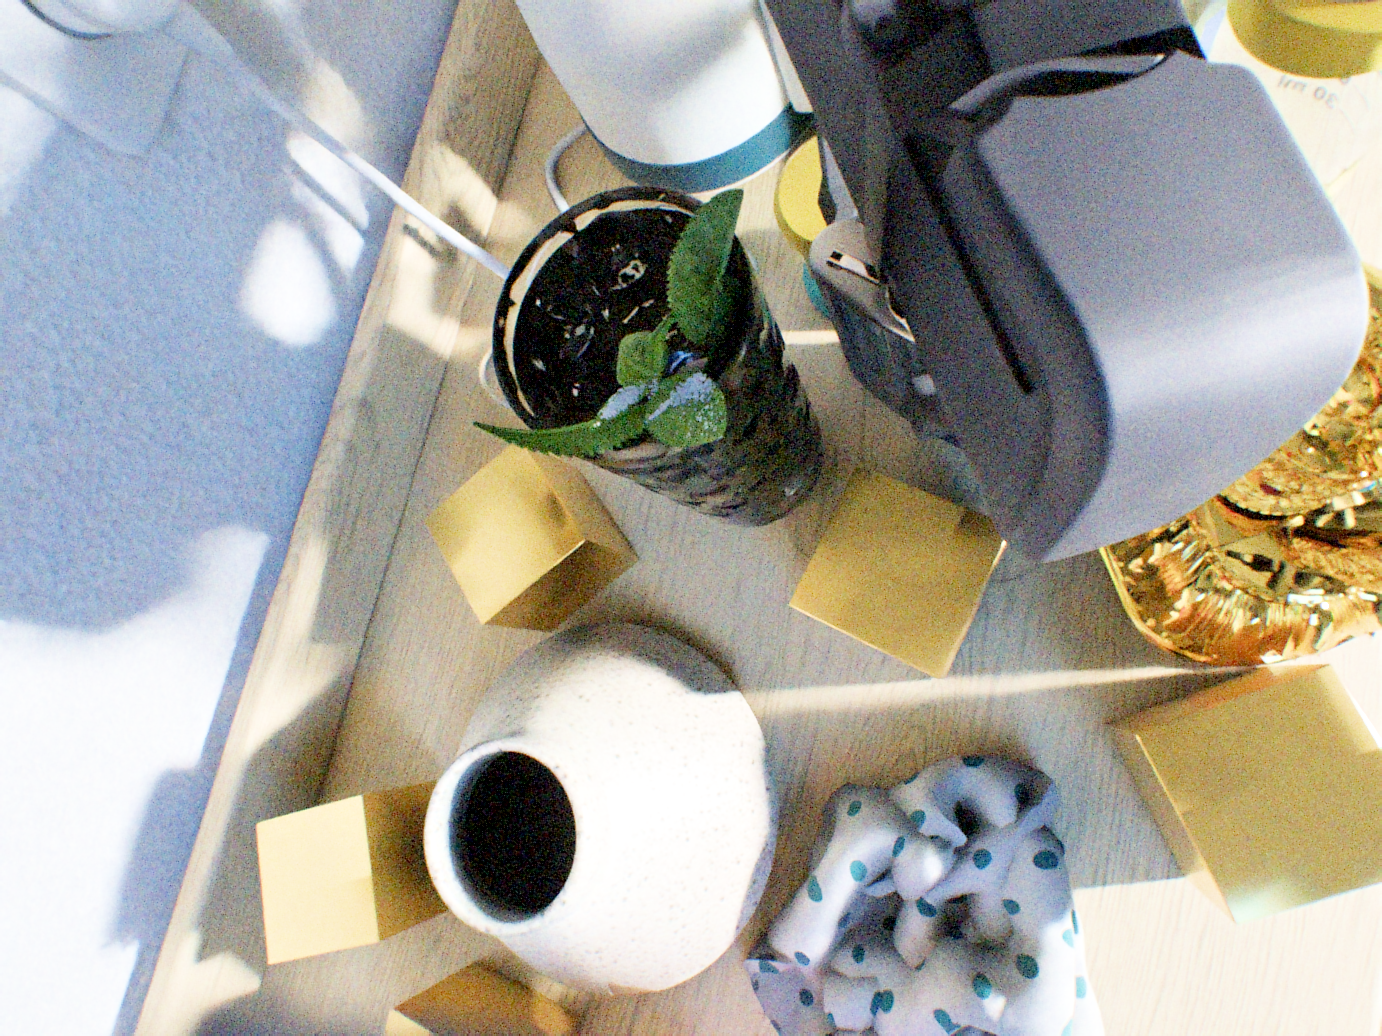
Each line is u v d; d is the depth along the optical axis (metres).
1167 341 0.122
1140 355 0.122
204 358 0.329
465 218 0.412
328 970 0.382
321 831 0.330
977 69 0.136
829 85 0.206
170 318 0.313
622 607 0.366
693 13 0.292
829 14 0.194
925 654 0.264
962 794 0.286
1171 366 0.123
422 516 0.412
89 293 0.285
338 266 0.381
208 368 0.331
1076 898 0.286
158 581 0.330
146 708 0.337
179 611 0.342
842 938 0.298
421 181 0.383
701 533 0.360
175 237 0.308
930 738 0.312
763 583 0.346
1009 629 0.310
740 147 0.356
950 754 0.309
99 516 0.303
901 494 0.276
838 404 0.350
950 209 0.168
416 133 0.409
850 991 0.281
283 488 0.378
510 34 0.415
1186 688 0.287
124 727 0.330
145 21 0.249
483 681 0.383
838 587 0.277
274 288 0.352
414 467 0.415
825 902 0.283
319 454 0.372
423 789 0.362
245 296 0.340
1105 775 0.291
